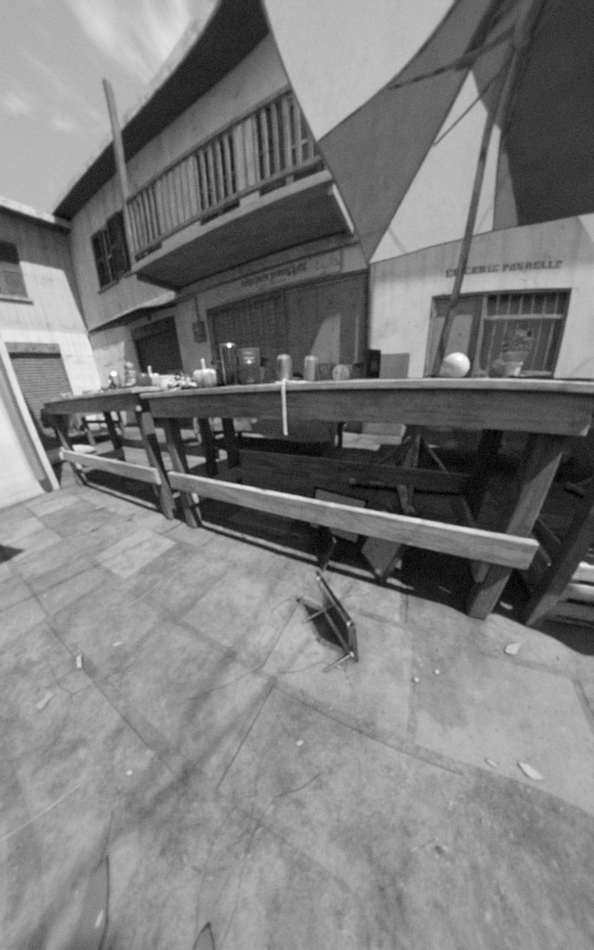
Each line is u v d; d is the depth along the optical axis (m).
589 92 0.764
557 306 2.098
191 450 1.725
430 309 2.590
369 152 1.122
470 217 0.925
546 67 0.754
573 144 0.860
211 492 1.033
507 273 2.122
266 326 3.738
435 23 0.718
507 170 1.039
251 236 2.669
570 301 1.950
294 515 0.855
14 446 1.589
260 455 1.435
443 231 1.462
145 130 2.954
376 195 1.360
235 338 3.936
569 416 0.410
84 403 1.307
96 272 4.884
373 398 0.582
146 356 5.226
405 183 1.287
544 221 1.161
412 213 1.435
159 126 2.926
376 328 2.925
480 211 1.280
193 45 2.067
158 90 2.419
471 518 0.817
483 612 0.672
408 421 0.564
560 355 2.163
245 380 0.837
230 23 1.973
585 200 0.988
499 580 0.615
